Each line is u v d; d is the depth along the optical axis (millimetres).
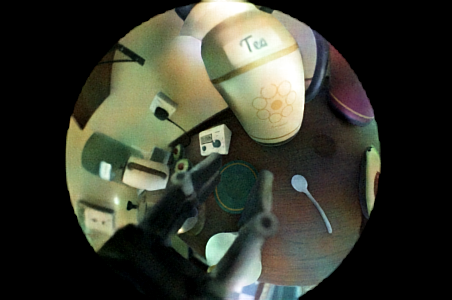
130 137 481
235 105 106
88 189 252
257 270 56
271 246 99
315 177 102
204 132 262
